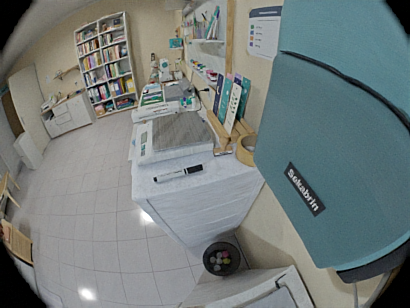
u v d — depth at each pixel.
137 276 0.717
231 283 0.466
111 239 0.922
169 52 2.488
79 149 1.808
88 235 0.882
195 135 0.429
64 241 0.716
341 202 0.072
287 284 0.256
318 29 0.077
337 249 0.068
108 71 2.034
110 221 1.055
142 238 0.988
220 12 0.440
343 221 0.068
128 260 0.810
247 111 0.536
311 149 0.100
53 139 2.053
